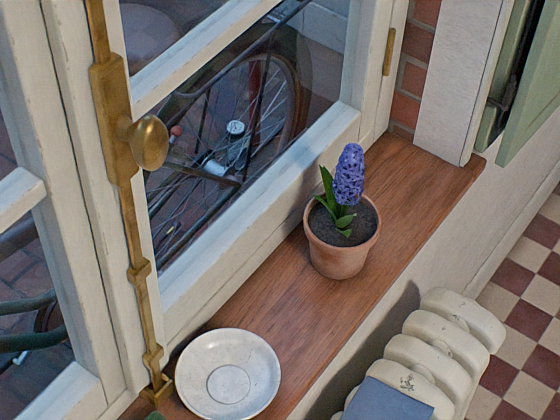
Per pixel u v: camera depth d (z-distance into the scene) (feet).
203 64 3.153
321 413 5.162
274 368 4.015
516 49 4.485
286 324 4.303
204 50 3.114
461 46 4.453
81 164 2.726
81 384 3.624
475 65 4.475
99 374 3.623
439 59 4.597
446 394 4.800
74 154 2.734
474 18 4.294
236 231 4.150
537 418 7.157
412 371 4.774
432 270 5.866
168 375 4.110
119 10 2.472
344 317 4.338
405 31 4.618
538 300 7.888
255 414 3.835
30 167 2.712
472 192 5.720
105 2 2.402
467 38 4.398
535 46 4.316
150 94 2.964
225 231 4.149
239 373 4.071
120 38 2.534
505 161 4.922
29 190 2.675
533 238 8.334
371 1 4.159
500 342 4.980
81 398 3.587
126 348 3.551
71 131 2.626
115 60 2.485
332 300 4.399
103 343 3.504
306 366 4.159
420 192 4.867
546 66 4.529
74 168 2.770
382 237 4.660
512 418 7.151
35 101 2.462
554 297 7.914
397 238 4.659
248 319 4.315
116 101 2.568
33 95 2.443
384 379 4.724
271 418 3.986
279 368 3.981
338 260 4.315
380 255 4.585
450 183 4.915
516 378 7.384
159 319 3.670
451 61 4.555
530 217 8.292
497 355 7.520
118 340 3.535
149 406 4.007
